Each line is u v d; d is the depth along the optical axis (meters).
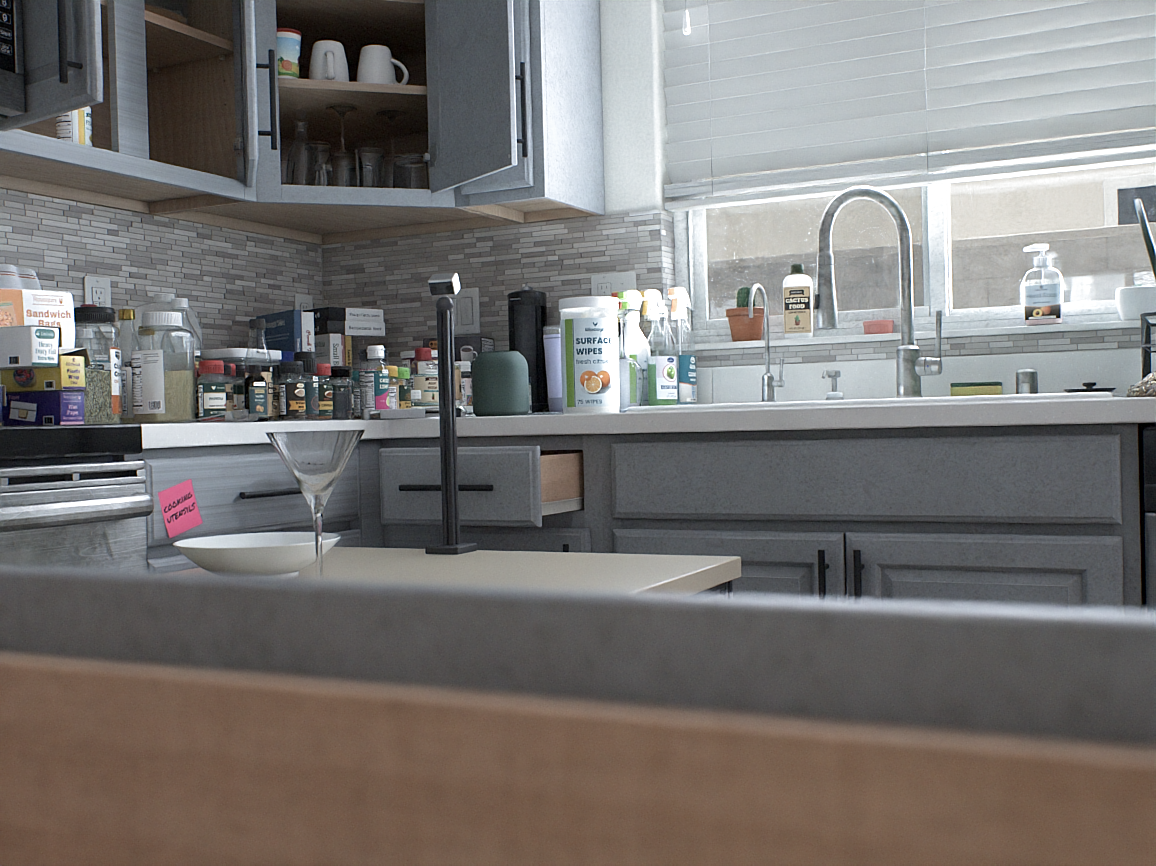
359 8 2.891
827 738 0.261
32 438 1.783
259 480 2.239
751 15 2.897
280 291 3.255
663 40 3.007
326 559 1.952
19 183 2.543
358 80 2.893
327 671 0.334
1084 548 1.987
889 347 2.737
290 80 2.777
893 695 0.268
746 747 0.269
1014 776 0.245
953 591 2.079
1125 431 1.977
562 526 2.421
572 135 2.888
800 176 2.824
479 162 2.649
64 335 2.058
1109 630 0.249
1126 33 2.546
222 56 2.734
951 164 2.678
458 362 2.944
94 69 1.963
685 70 2.957
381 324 3.207
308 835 0.322
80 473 1.872
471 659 0.314
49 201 2.617
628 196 3.010
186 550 1.658
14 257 2.536
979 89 2.667
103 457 1.960
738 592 2.245
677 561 1.799
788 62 2.856
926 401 2.121
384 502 2.347
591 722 0.285
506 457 2.229
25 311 1.994
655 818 0.279
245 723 0.330
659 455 2.306
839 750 0.260
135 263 2.820
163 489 2.036
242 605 0.346
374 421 2.523
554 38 2.817
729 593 1.827
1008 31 2.648
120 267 2.781
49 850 0.364
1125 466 1.978
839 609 0.273
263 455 2.255
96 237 2.723
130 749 0.349
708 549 2.267
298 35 2.815
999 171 2.635
